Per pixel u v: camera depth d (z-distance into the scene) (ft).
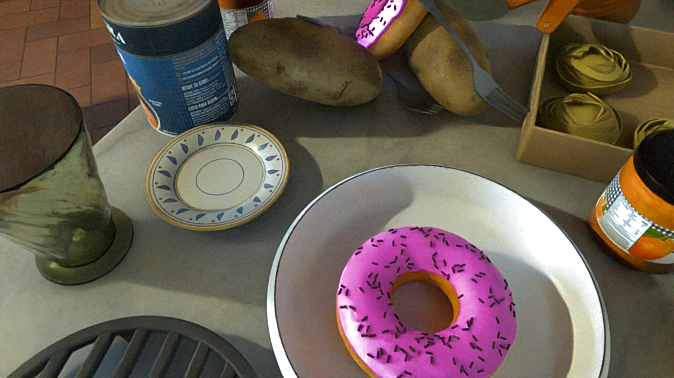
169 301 0.994
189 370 0.844
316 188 1.188
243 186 1.165
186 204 1.129
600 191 1.169
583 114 1.235
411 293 0.968
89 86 6.149
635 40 1.439
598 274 1.020
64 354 0.867
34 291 1.013
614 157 1.110
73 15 7.295
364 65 1.270
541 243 0.997
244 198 1.140
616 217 0.980
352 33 1.641
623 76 1.358
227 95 1.295
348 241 1.052
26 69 6.404
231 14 1.454
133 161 1.258
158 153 1.205
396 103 1.396
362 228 1.074
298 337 0.894
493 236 1.055
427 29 1.322
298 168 1.233
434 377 0.760
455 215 1.094
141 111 1.389
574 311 0.903
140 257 1.065
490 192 1.057
